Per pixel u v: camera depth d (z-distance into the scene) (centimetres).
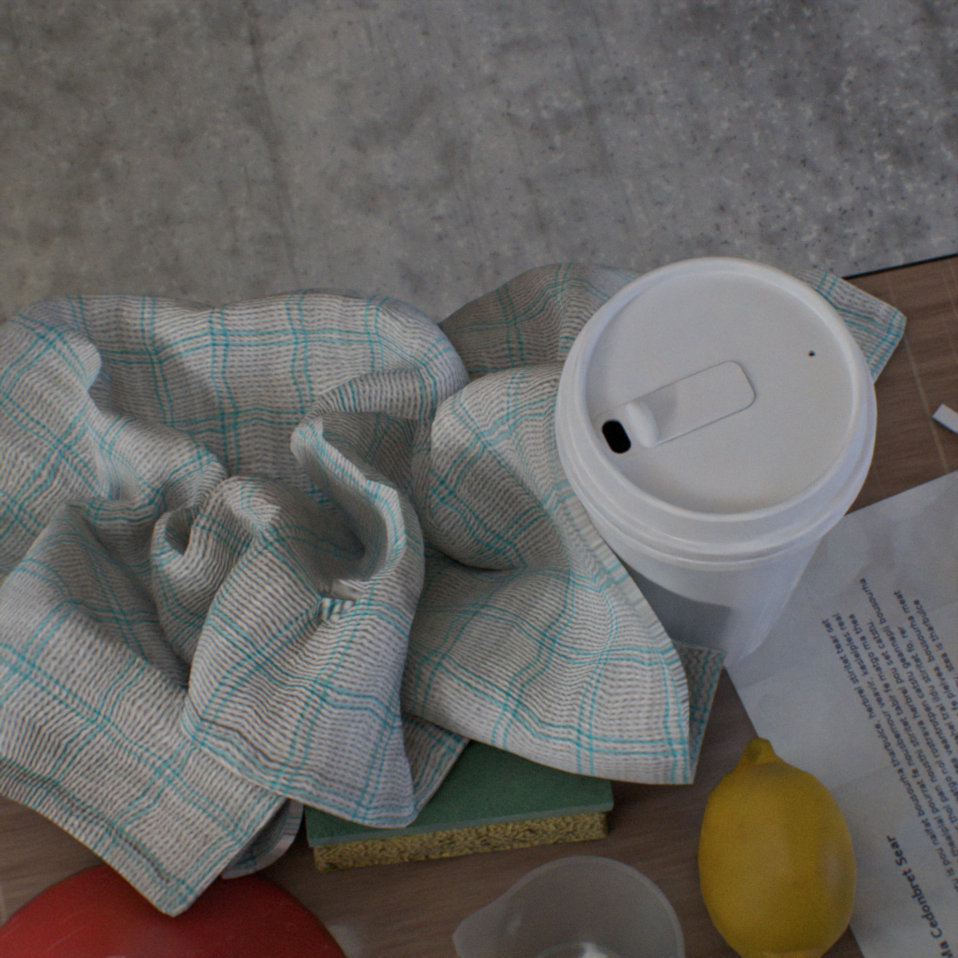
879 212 178.7
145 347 93.3
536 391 82.8
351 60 183.1
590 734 81.4
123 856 83.8
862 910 86.6
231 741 79.5
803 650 90.0
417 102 181.9
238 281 176.5
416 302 176.0
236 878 86.0
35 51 183.4
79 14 184.5
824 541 91.6
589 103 181.9
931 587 90.9
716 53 183.4
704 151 180.4
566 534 83.0
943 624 90.4
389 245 177.6
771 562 77.1
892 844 87.4
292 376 92.2
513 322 95.4
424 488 87.7
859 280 95.5
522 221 178.3
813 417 76.8
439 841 85.4
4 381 91.0
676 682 80.3
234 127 181.1
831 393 77.0
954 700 89.4
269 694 80.2
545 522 86.6
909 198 179.1
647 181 179.5
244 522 85.7
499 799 84.1
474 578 88.0
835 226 178.2
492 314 96.0
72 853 87.3
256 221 178.3
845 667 89.8
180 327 92.5
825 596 90.8
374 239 177.8
